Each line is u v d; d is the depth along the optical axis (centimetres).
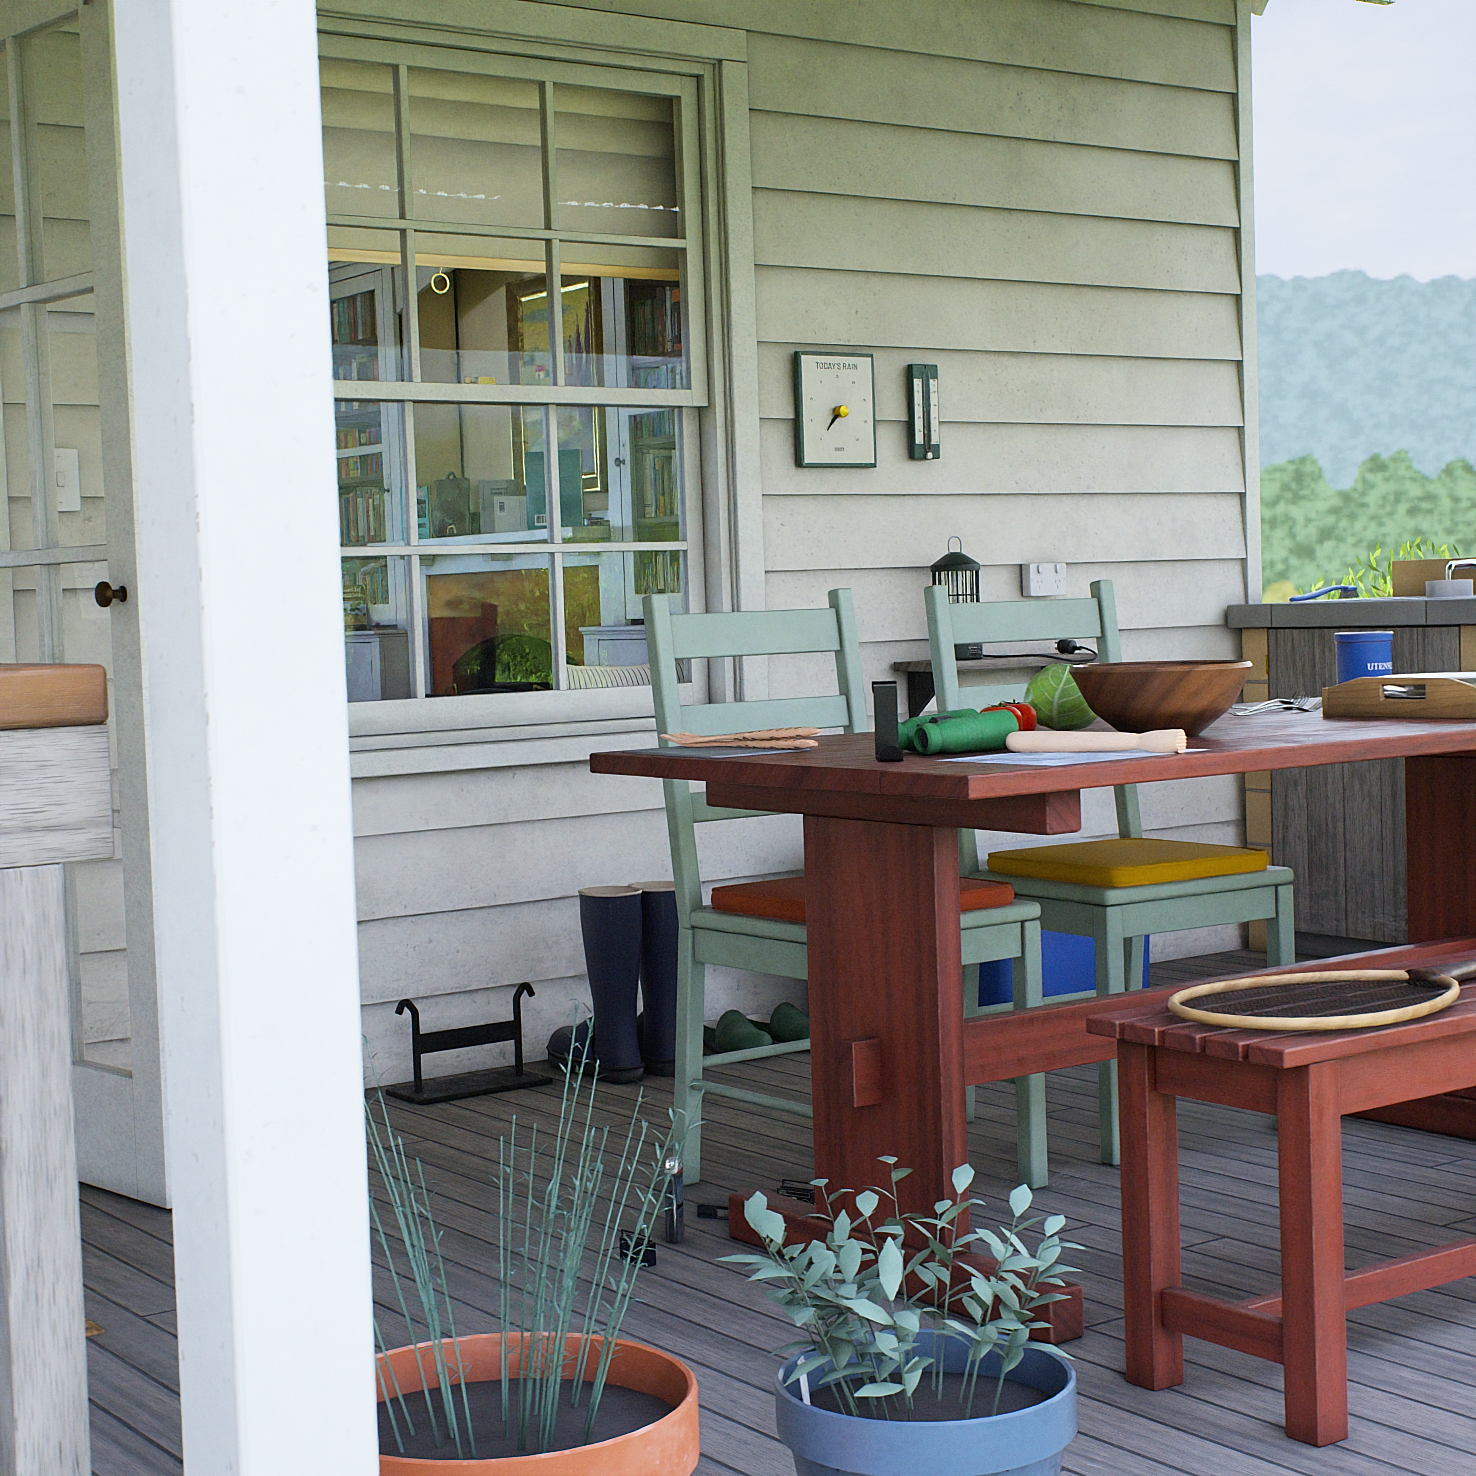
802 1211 353.6
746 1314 327.9
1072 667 349.8
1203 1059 282.9
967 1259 325.4
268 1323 157.7
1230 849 425.4
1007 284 588.2
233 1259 156.6
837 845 340.2
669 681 397.4
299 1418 159.2
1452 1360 299.6
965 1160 327.8
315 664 158.4
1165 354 617.3
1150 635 619.0
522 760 505.5
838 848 340.1
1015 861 426.1
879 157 563.5
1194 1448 271.9
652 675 398.4
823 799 340.9
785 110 546.5
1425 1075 281.7
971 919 380.4
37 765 159.7
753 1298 335.3
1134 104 610.2
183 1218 162.3
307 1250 159.2
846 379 556.3
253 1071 156.6
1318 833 613.5
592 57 518.0
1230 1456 269.1
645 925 492.8
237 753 155.4
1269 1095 275.0
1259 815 629.4
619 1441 195.5
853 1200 342.2
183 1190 162.0
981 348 581.8
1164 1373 291.8
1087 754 317.6
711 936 390.7
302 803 158.1
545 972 516.1
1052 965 548.8
